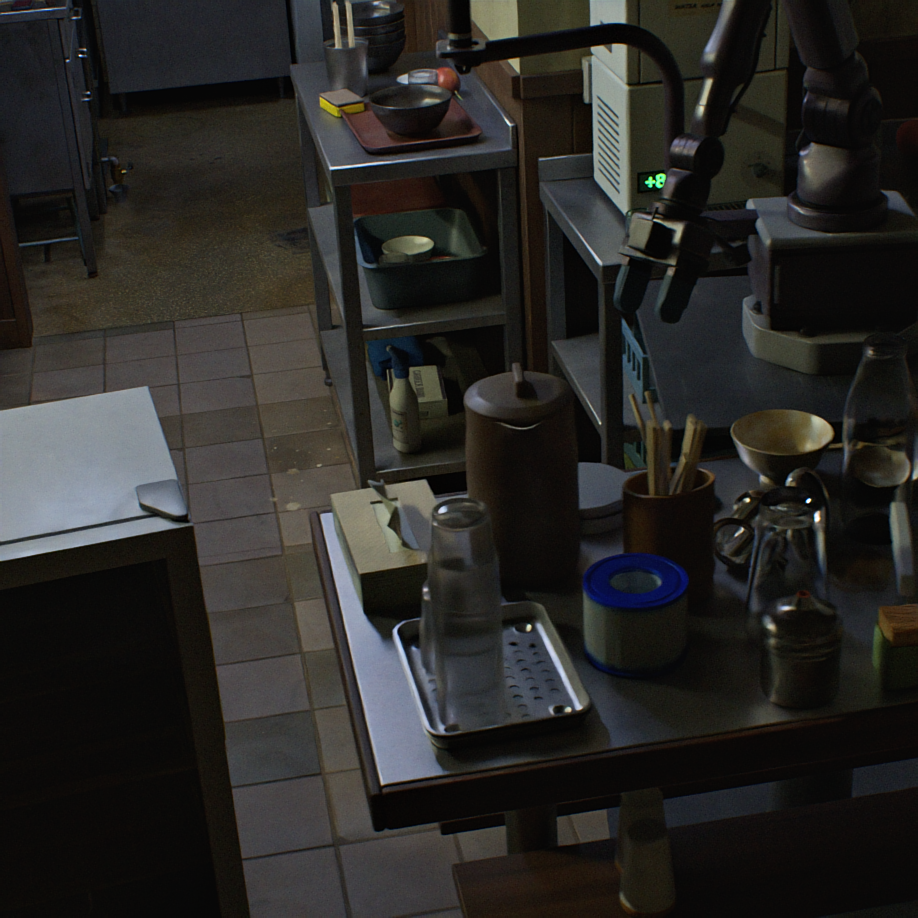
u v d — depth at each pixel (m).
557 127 3.421
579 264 3.561
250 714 3.234
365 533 1.865
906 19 3.451
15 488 2.258
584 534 1.934
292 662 3.383
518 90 3.372
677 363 2.264
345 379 4.192
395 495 1.939
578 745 1.587
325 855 2.860
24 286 4.923
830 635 1.585
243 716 3.229
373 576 1.794
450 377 4.168
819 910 1.812
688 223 1.913
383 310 3.679
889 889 1.821
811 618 1.592
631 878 1.785
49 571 2.113
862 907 1.821
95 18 7.458
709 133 1.938
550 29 3.330
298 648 3.428
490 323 3.635
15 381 4.694
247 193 6.055
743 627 1.748
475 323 3.629
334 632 1.792
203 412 4.446
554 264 3.504
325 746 3.131
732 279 2.520
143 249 5.592
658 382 2.215
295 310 5.041
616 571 1.705
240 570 3.714
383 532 1.871
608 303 3.064
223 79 7.006
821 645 1.585
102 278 5.373
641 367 3.254
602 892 1.843
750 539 1.887
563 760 1.570
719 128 1.946
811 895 1.820
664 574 1.691
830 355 2.193
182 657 2.220
